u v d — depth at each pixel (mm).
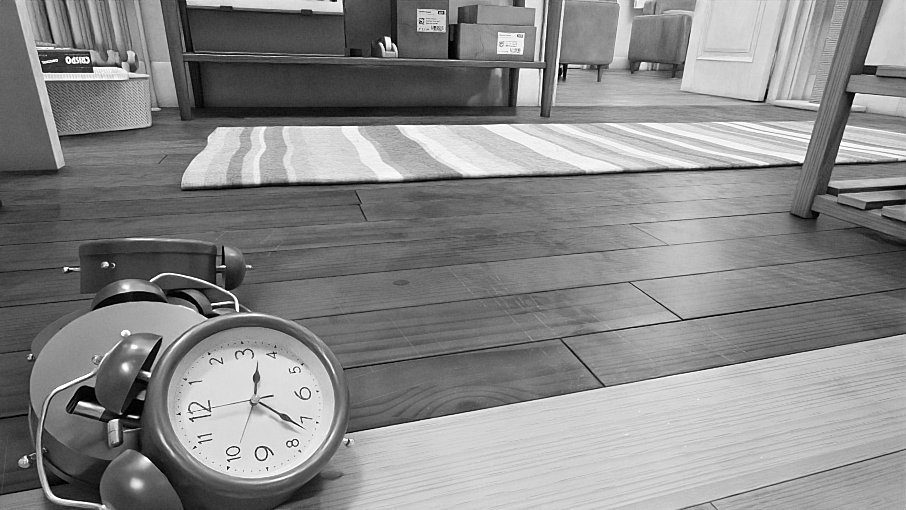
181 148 1275
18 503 306
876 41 2599
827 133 839
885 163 1378
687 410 405
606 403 409
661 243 753
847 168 1302
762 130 1851
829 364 471
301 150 1268
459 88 2296
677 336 510
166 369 283
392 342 483
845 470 351
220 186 944
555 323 526
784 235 804
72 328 319
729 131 1802
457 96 2306
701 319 544
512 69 2287
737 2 3062
